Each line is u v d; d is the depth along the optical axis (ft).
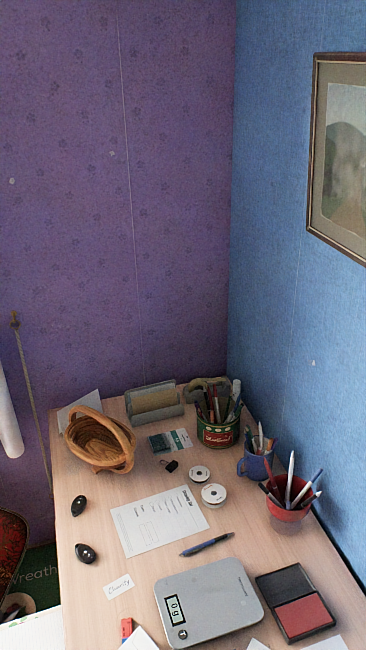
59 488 4.294
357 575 3.573
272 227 4.017
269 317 4.363
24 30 3.693
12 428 4.756
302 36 3.153
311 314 3.618
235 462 4.515
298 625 3.207
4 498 5.807
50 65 3.848
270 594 3.427
